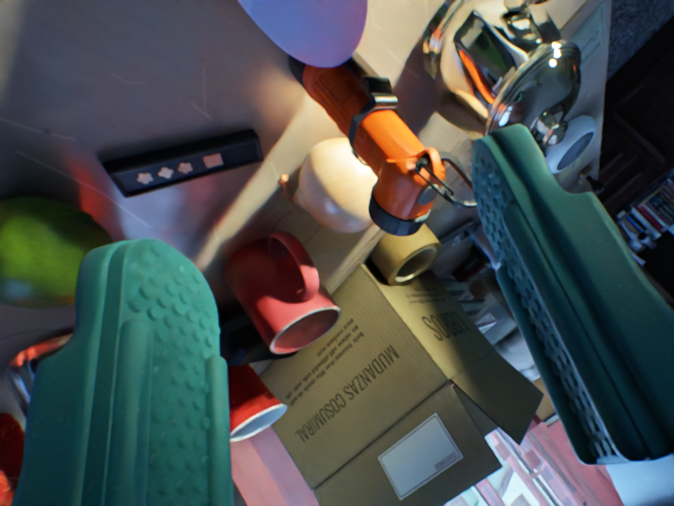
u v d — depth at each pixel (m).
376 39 0.268
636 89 2.230
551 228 0.064
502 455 1.336
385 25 0.263
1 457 0.308
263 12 0.162
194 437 0.073
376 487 0.546
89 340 0.062
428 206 0.233
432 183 0.213
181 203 0.276
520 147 0.072
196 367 0.080
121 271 0.069
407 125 0.363
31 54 0.167
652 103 2.202
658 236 2.414
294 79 0.254
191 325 0.083
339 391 0.572
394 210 0.223
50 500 0.052
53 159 0.204
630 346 0.053
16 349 0.289
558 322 0.059
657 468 0.053
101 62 0.184
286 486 0.670
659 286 2.401
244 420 0.459
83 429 0.056
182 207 0.280
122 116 0.208
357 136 0.219
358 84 0.226
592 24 0.420
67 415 0.057
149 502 0.059
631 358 0.053
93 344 0.062
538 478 2.107
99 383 0.060
